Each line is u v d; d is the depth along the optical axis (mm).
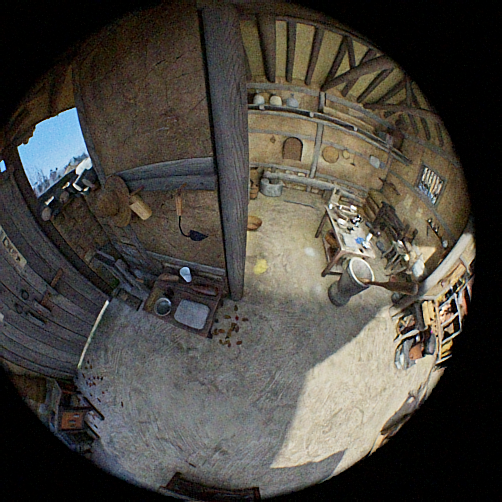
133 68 203
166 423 605
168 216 899
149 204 864
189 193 718
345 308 1282
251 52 843
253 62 1107
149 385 906
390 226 1581
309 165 2706
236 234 810
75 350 856
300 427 480
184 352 1197
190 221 875
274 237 2185
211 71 247
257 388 904
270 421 619
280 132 2379
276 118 2171
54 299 741
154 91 324
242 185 601
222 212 751
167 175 647
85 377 734
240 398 847
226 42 133
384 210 1756
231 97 319
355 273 1186
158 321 1428
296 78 1272
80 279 1137
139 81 271
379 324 970
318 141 2180
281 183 2894
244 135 443
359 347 902
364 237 1254
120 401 676
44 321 532
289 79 1317
